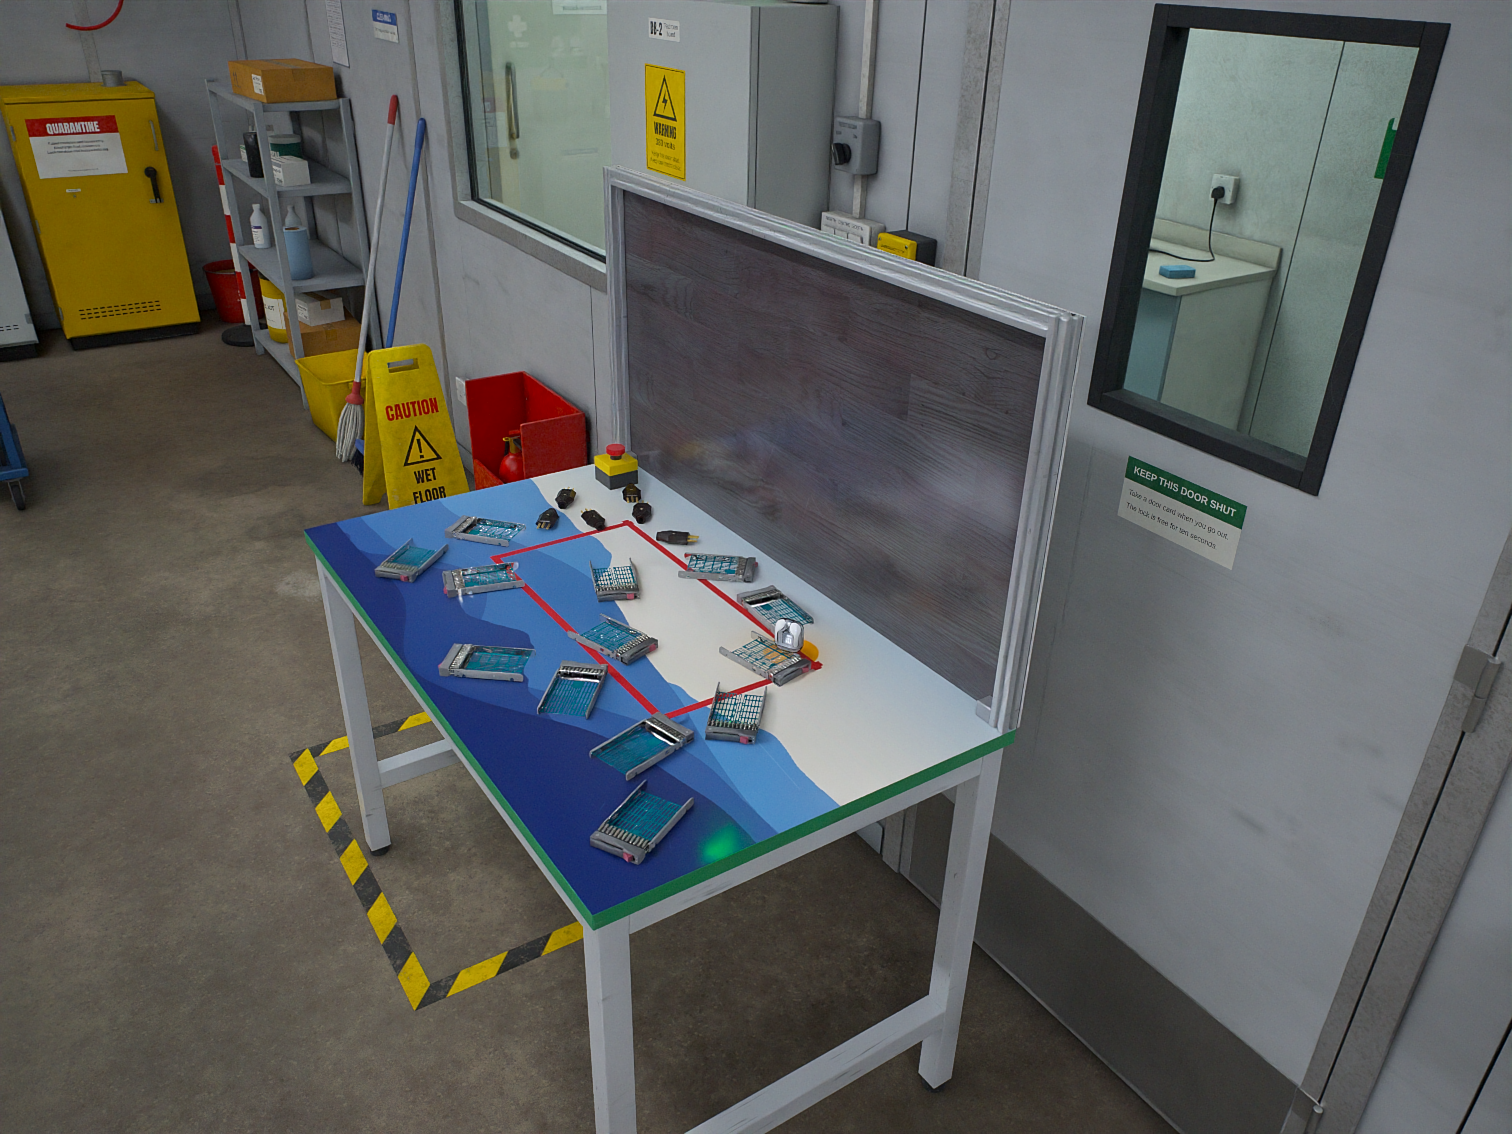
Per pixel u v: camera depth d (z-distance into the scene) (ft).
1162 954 6.475
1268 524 5.230
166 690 10.408
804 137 7.043
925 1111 6.832
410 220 13.403
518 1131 6.659
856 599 6.566
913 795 5.509
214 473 14.544
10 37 17.648
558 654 6.204
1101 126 5.452
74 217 17.655
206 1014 7.325
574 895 4.685
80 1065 6.978
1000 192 6.082
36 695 10.297
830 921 8.138
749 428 7.044
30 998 7.403
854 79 6.858
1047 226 5.874
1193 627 5.728
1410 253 4.421
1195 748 5.908
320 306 16.571
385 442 12.732
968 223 6.317
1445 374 4.423
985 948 7.873
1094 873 6.779
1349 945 5.424
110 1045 7.107
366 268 16.155
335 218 17.199
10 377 17.425
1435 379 4.459
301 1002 7.423
